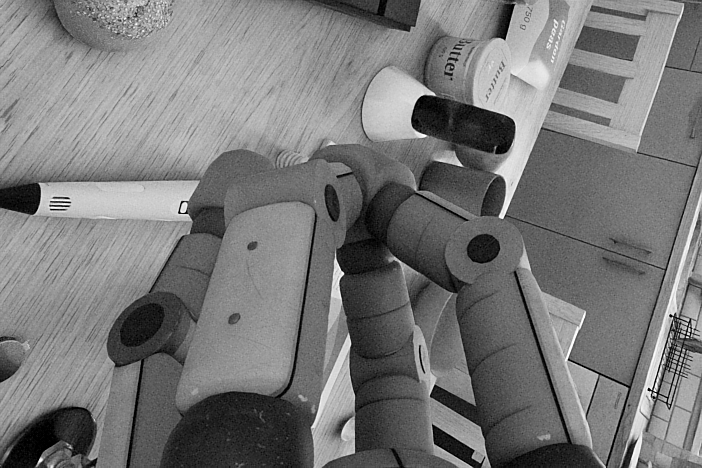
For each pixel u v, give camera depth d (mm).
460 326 145
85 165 392
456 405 1844
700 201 2408
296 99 545
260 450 85
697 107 2562
